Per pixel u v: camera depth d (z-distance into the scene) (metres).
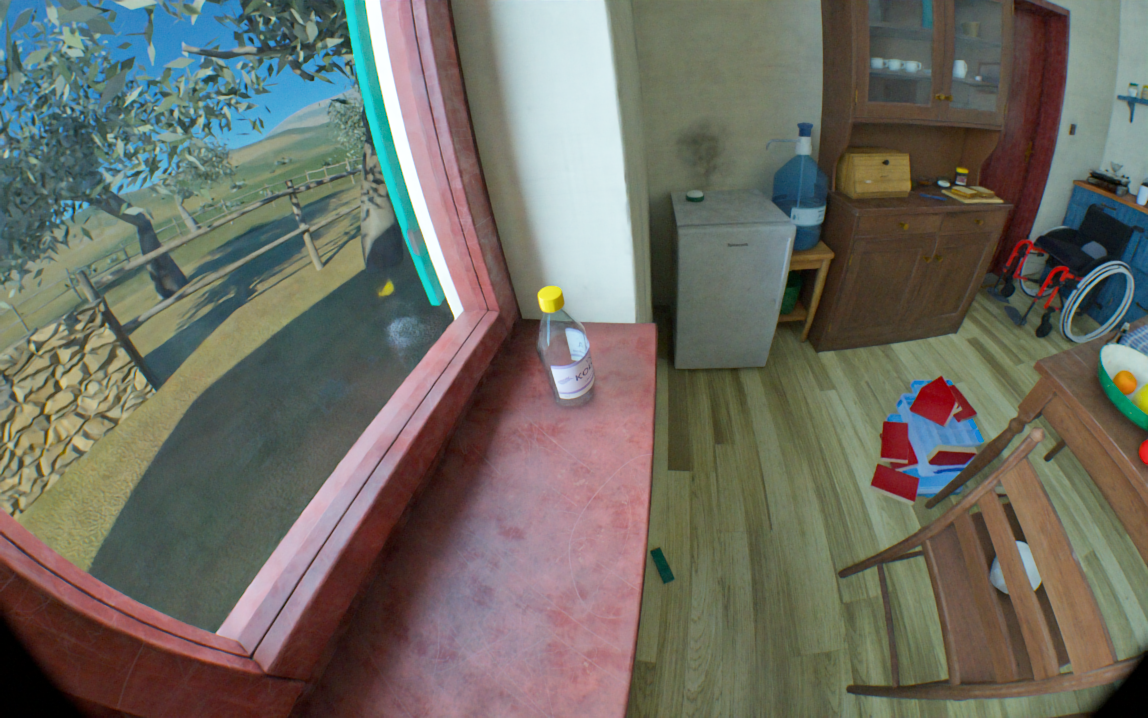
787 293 1.405
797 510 0.728
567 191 0.429
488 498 0.251
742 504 0.810
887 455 0.741
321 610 0.093
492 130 0.413
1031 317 0.917
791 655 0.332
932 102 0.877
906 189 1.035
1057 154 0.811
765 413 1.133
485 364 0.374
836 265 1.210
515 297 0.524
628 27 0.678
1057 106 0.725
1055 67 0.671
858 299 1.188
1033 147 0.966
